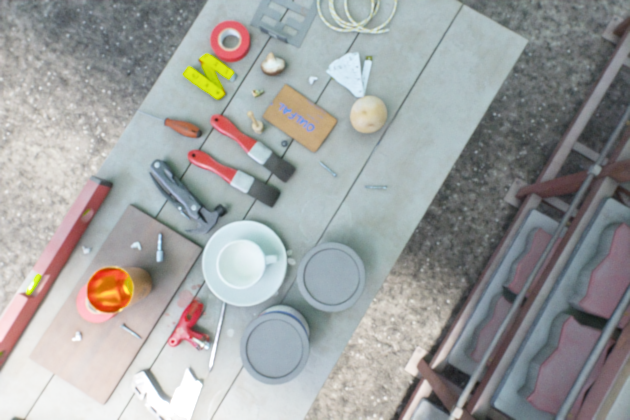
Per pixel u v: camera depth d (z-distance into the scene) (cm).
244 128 90.8
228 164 90.3
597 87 160.1
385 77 91.1
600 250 112.7
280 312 77.9
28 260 174.9
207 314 88.0
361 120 82.7
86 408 87.0
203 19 92.8
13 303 83.6
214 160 89.4
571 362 106.3
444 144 89.8
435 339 169.7
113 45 181.2
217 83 91.6
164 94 91.7
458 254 172.1
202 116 91.2
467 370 151.2
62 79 180.5
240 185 88.4
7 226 176.1
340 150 90.1
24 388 87.5
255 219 89.3
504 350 115.5
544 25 178.7
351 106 90.8
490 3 179.8
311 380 86.6
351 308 87.6
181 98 91.6
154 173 87.8
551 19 178.8
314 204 89.3
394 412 167.9
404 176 89.5
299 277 76.0
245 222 87.1
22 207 176.6
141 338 86.6
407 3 92.3
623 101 175.7
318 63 91.6
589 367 82.3
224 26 90.6
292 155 90.2
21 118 179.5
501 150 175.0
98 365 86.4
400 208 89.0
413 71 91.1
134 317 87.0
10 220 176.3
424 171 89.5
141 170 90.5
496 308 147.0
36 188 177.1
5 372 87.8
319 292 76.1
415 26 91.9
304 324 81.1
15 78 180.8
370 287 87.8
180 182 88.1
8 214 176.5
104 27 181.9
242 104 91.2
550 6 179.3
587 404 79.6
